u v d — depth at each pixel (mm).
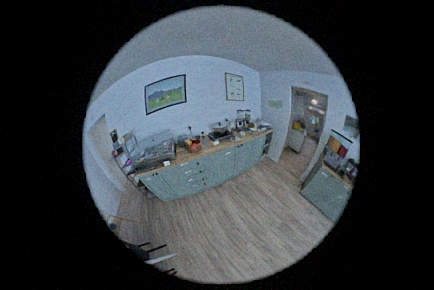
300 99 1180
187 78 800
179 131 1140
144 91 493
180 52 373
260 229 511
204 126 1328
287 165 1611
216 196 1225
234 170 1389
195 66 728
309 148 2024
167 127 1005
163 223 506
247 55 603
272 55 366
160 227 397
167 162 715
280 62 448
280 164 1714
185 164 848
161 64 400
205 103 1155
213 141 1153
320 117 1808
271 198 988
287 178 1256
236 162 1308
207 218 822
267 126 1559
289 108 1080
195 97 1029
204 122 1296
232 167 1328
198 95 1036
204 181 1130
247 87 1358
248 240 381
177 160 796
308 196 488
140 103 551
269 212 748
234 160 1269
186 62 609
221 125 1162
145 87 468
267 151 1956
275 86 1124
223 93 1210
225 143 1082
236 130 1477
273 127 1683
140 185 701
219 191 1322
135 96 423
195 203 1071
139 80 321
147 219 388
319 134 2249
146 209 578
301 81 457
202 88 1005
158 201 898
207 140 1193
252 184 1382
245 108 1583
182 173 882
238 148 1180
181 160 797
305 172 918
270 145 1926
